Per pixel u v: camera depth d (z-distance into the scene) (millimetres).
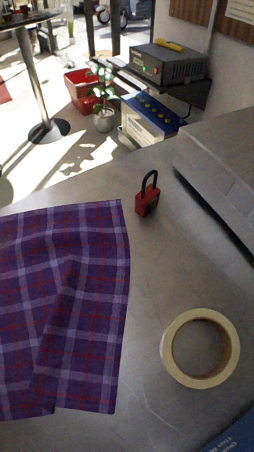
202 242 335
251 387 217
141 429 198
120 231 344
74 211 366
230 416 199
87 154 1719
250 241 300
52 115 2062
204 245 332
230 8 679
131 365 242
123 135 1623
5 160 1713
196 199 381
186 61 863
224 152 304
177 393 221
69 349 249
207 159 313
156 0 989
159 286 299
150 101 1384
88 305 283
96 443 188
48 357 234
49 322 251
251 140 324
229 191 302
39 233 332
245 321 266
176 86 945
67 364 238
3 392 214
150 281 303
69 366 237
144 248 331
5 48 3823
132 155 442
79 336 260
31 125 1980
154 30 1151
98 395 220
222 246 331
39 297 288
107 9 4282
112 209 368
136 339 260
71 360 242
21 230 346
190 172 366
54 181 1568
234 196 295
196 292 293
